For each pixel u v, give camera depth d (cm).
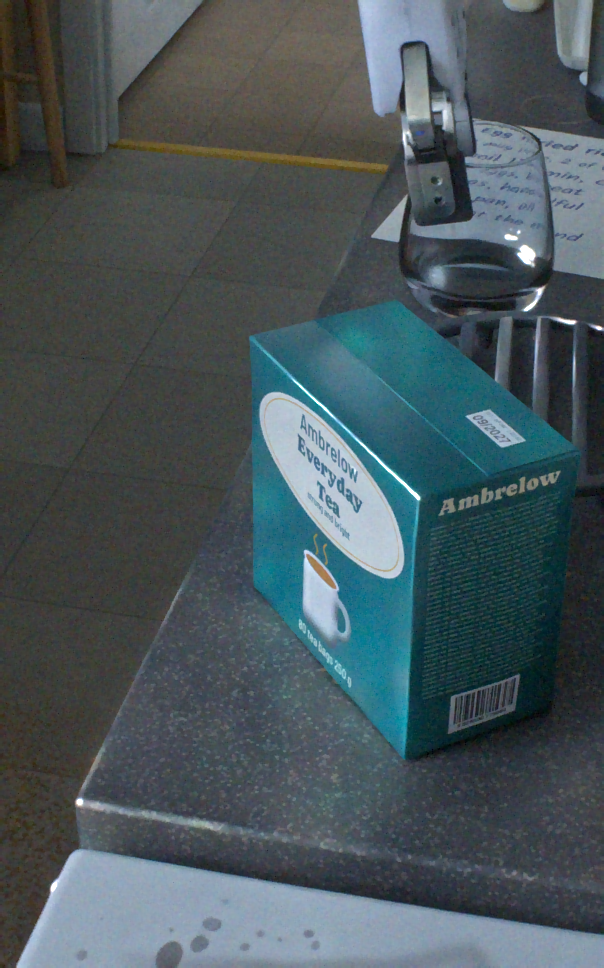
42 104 336.4
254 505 85.5
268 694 81.8
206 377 287.4
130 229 330.0
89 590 242.4
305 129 367.5
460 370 78.8
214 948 71.1
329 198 340.9
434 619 74.7
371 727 80.0
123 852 77.0
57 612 238.5
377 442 74.2
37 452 269.6
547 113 136.3
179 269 317.2
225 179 347.6
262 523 85.3
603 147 131.1
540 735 79.6
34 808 208.6
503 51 146.9
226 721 80.3
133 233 328.6
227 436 273.4
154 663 83.5
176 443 271.8
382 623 76.9
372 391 77.5
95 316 303.4
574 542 91.4
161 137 364.0
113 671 228.8
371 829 74.8
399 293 112.6
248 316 303.5
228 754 78.5
